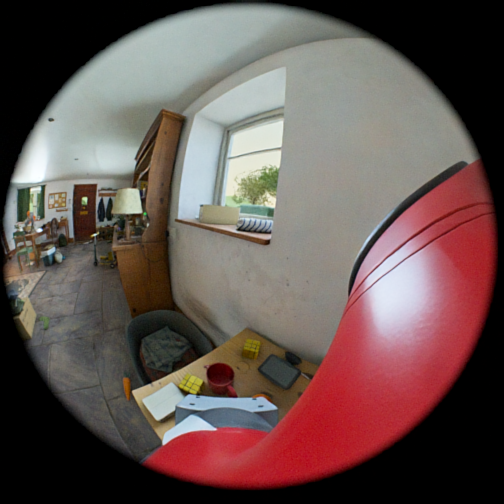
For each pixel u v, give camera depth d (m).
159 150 0.831
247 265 0.593
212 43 0.212
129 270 0.881
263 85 0.478
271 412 0.076
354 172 0.303
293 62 0.275
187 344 0.927
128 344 0.655
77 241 2.642
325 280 0.398
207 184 1.102
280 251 0.490
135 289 0.938
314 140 0.354
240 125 0.918
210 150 1.013
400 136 0.176
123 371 0.512
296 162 0.408
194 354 0.850
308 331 0.442
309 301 0.436
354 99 0.220
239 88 0.516
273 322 0.539
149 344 0.783
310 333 0.437
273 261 0.512
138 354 0.707
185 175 0.928
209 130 0.931
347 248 0.349
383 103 0.163
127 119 0.788
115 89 0.315
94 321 0.782
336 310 0.377
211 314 0.839
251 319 0.617
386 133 0.203
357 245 0.329
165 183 0.973
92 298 1.048
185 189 0.965
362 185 0.296
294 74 0.303
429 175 0.149
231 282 0.671
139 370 0.550
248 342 0.461
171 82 0.497
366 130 0.241
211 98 0.648
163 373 0.605
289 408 0.232
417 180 0.182
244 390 0.300
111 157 1.629
